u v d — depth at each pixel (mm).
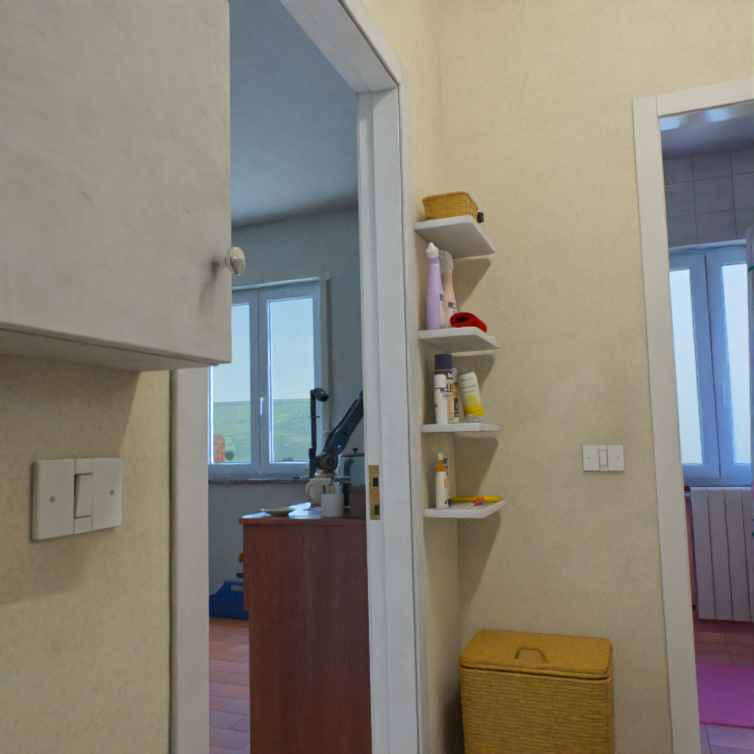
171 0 713
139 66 659
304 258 4823
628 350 2059
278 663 2085
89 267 582
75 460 714
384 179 1861
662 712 1954
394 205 1845
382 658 1776
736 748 2485
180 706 846
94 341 592
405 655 1742
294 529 2100
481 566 2167
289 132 3537
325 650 2034
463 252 2172
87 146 588
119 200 622
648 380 2033
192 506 892
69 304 559
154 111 676
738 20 2019
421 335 1893
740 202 3860
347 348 4654
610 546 2036
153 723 815
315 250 4797
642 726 1970
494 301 2216
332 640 2028
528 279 2182
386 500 1791
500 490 2164
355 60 1731
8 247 507
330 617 2036
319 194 4433
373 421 1834
